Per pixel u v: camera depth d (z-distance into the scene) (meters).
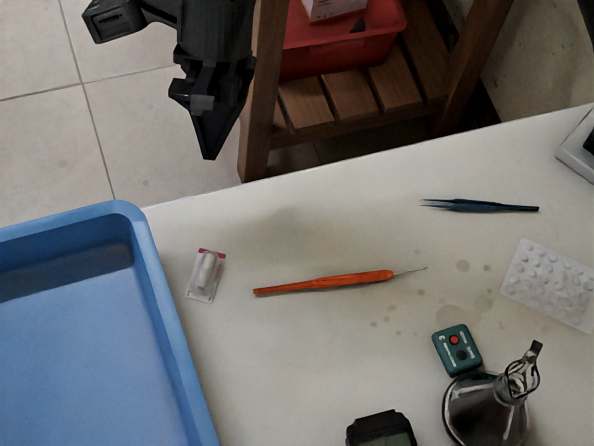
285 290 0.910
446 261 0.939
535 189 0.984
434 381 0.884
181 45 0.767
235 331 0.888
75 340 0.866
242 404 0.858
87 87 1.939
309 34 1.843
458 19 1.900
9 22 1.993
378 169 0.978
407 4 1.903
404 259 0.936
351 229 0.945
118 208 0.868
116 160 1.871
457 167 0.988
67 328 0.871
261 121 1.671
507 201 0.975
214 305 0.897
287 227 0.940
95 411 0.840
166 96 1.946
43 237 0.860
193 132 1.914
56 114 1.905
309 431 0.853
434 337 0.892
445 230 0.954
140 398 0.848
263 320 0.895
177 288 0.902
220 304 0.898
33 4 2.018
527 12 1.638
